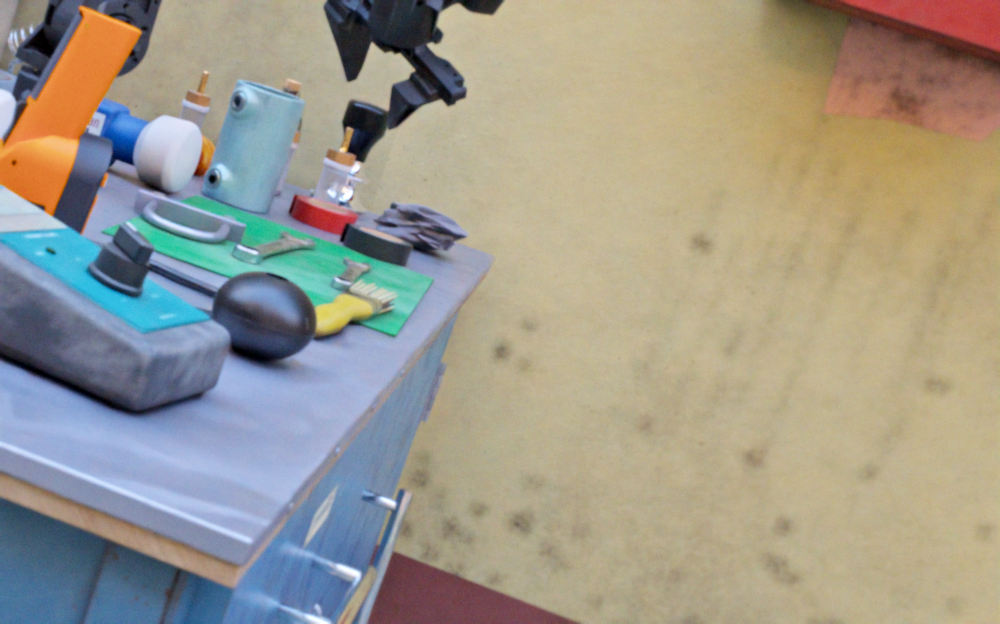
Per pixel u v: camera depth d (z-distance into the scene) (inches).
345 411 38.06
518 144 70.26
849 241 67.90
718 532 70.01
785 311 68.65
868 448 68.47
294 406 37.10
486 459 71.73
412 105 61.75
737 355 69.20
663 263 69.48
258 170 60.79
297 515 35.31
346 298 47.74
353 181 67.92
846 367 68.36
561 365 70.72
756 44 67.95
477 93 70.42
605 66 69.25
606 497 70.83
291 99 60.56
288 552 36.14
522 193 70.41
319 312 44.68
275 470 32.17
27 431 29.81
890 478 68.40
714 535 70.05
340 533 47.32
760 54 67.95
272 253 53.04
